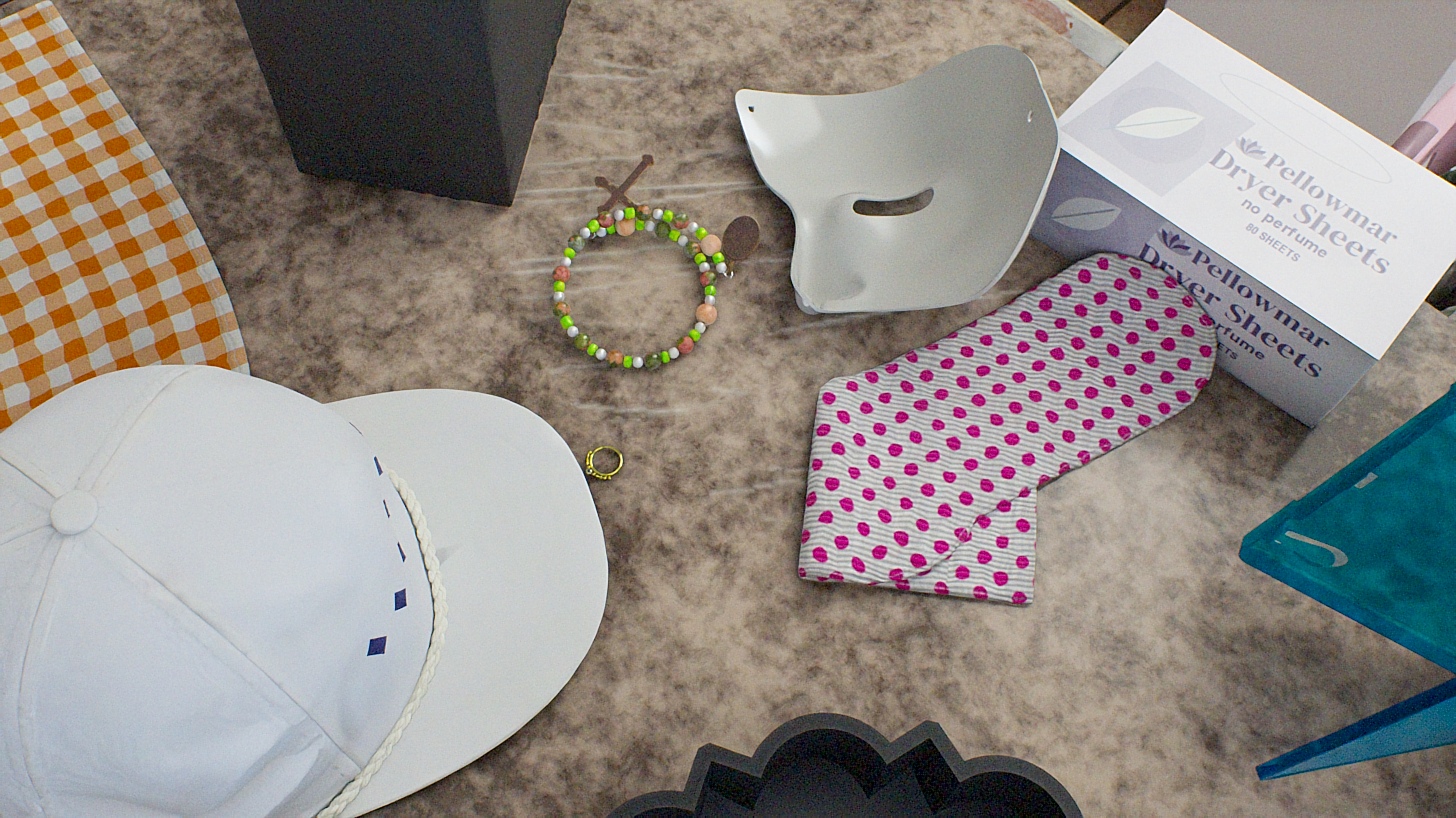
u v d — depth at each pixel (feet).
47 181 2.140
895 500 1.901
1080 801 1.743
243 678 1.451
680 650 1.823
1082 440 1.965
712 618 1.844
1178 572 1.890
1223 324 1.969
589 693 1.793
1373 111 4.957
